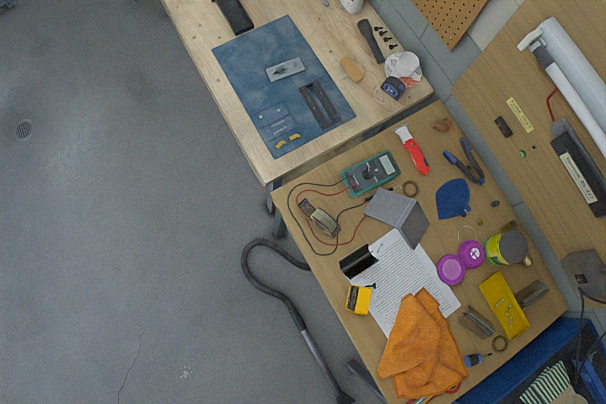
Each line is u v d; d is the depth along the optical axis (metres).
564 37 0.729
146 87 2.330
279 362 1.878
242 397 1.825
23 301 1.949
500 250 1.071
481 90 1.081
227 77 1.337
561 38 0.728
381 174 1.201
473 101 1.137
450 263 1.121
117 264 2.021
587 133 0.794
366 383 1.497
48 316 1.929
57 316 1.931
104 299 1.965
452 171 1.243
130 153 2.206
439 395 1.037
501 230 1.175
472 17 0.976
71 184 2.150
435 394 1.003
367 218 1.199
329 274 1.149
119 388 1.828
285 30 1.394
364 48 1.378
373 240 1.179
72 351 1.879
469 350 1.074
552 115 0.862
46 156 2.199
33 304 1.946
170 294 1.978
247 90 1.322
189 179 2.162
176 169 2.178
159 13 2.491
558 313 1.098
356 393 1.828
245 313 1.952
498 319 1.089
